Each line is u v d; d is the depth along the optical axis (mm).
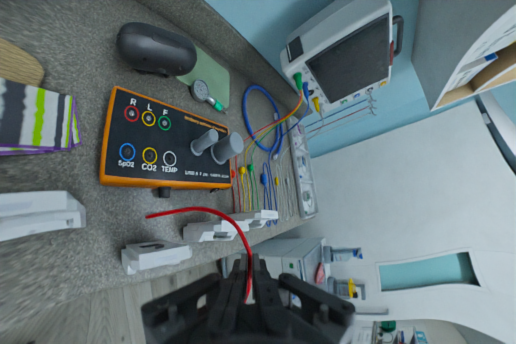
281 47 546
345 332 69
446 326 2243
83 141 189
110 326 582
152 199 273
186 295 85
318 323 78
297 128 832
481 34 231
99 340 539
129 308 694
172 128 291
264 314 67
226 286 91
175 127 296
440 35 337
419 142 934
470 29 245
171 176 271
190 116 330
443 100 529
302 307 94
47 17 169
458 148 764
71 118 172
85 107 195
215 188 355
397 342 2318
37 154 141
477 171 683
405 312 838
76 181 171
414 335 2153
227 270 1188
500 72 359
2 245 122
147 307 66
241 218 349
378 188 1080
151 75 313
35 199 85
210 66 467
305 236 1391
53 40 168
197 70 422
